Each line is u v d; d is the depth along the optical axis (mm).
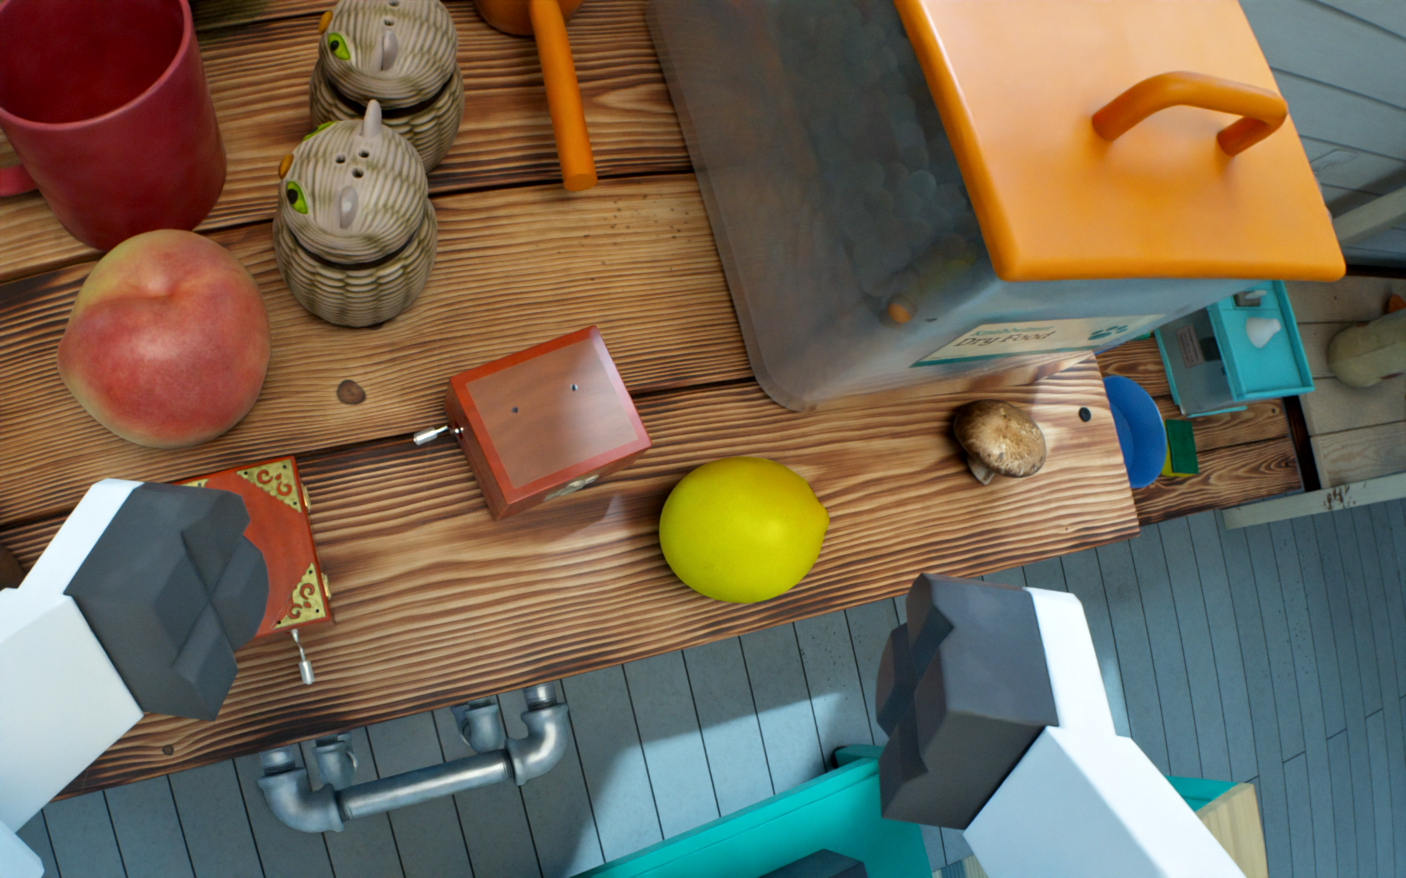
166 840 1073
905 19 224
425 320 366
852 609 1292
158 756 339
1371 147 874
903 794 74
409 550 363
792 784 1264
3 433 326
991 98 223
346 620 357
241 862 1093
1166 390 1125
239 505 82
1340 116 786
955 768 70
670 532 348
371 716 358
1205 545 1473
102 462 335
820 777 1147
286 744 352
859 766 1133
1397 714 1631
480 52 374
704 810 1233
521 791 1177
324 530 356
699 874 1067
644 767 1215
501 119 376
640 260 388
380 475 361
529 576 374
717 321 396
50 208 330
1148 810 58
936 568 419
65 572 71
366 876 1129
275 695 350
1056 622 70
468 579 368
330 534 356
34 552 329
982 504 426
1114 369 1101
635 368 386
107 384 275
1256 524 1513
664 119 394
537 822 1180
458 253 370
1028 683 66
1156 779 60
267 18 353
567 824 1189
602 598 381
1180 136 242
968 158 223
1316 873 1546
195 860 1080
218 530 79
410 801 443
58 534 75
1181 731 1446
